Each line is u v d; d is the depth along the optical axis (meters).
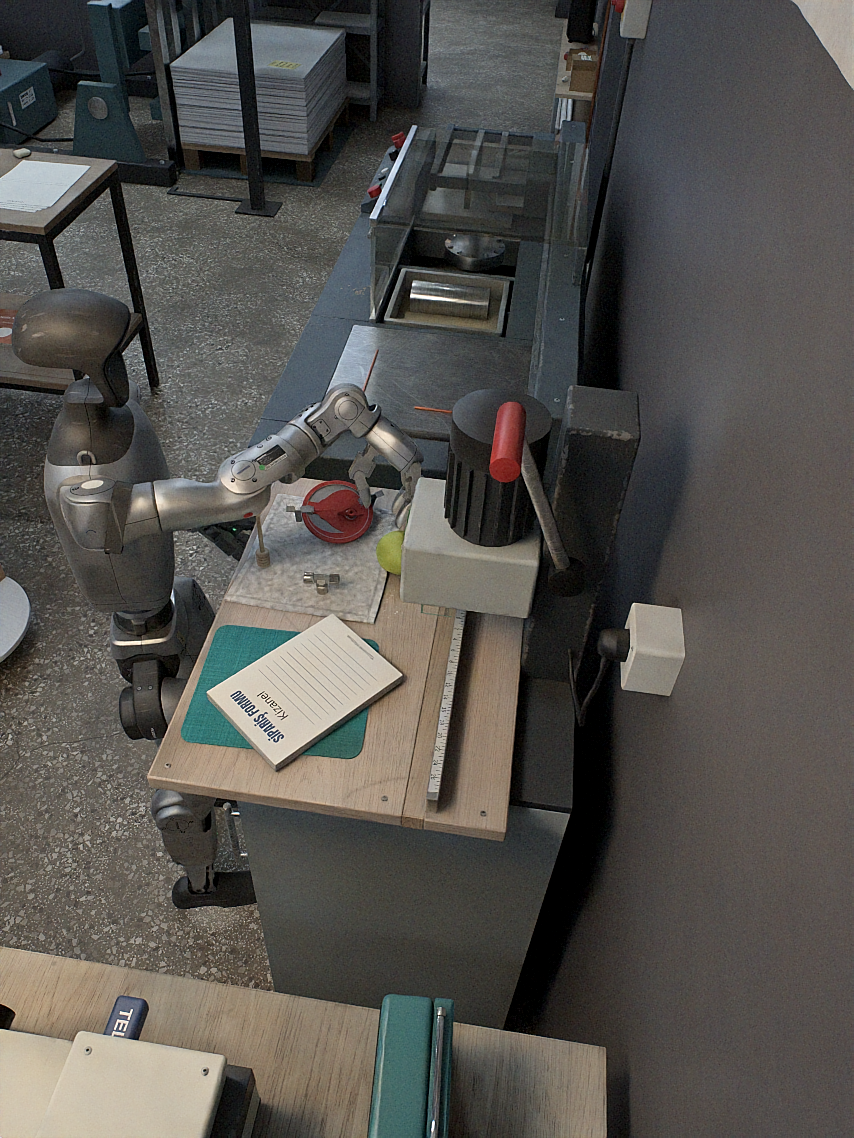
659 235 1.476
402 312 2.030
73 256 3.945
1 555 2.575
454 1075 0.862
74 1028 0.875
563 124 2.475
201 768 1.071
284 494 1.442
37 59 5.140
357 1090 0.848
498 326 1.911
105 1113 0.695
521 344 1.844
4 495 2.766
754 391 0.777
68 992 0.899
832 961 0.476
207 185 4.590
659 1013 0.817
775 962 0.556
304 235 4.218
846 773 0.490
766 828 0.603
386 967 1.518
